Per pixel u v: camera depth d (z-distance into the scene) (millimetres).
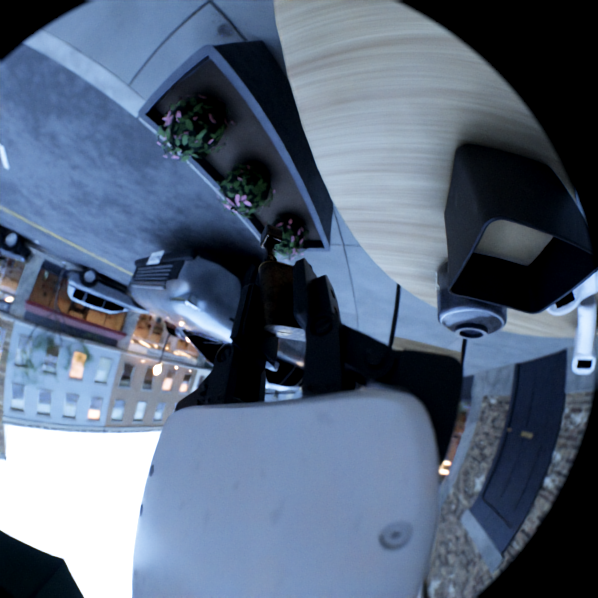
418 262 206
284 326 94
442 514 1481
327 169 148
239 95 282
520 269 65
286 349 2908
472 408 2210
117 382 13215
